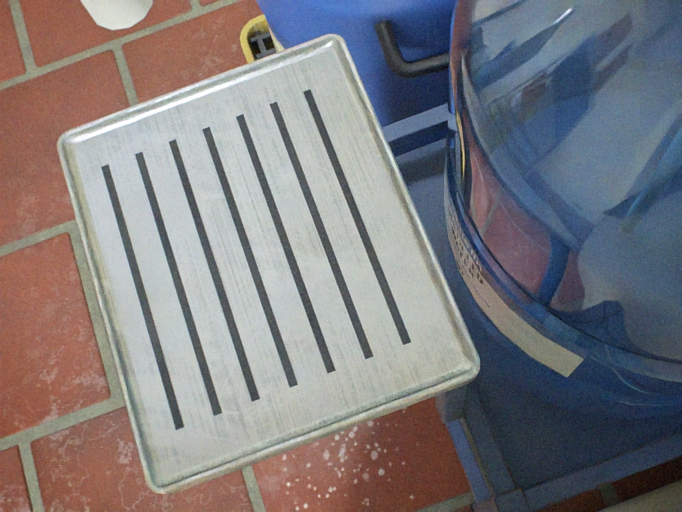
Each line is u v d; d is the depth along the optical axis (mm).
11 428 1044
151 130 404
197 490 994
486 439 580
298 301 368
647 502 786
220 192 389
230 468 345
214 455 351
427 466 973
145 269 381
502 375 640
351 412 349
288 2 700
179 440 354
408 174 702
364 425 996
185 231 385
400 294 364
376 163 385
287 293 370
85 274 1102
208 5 1216
